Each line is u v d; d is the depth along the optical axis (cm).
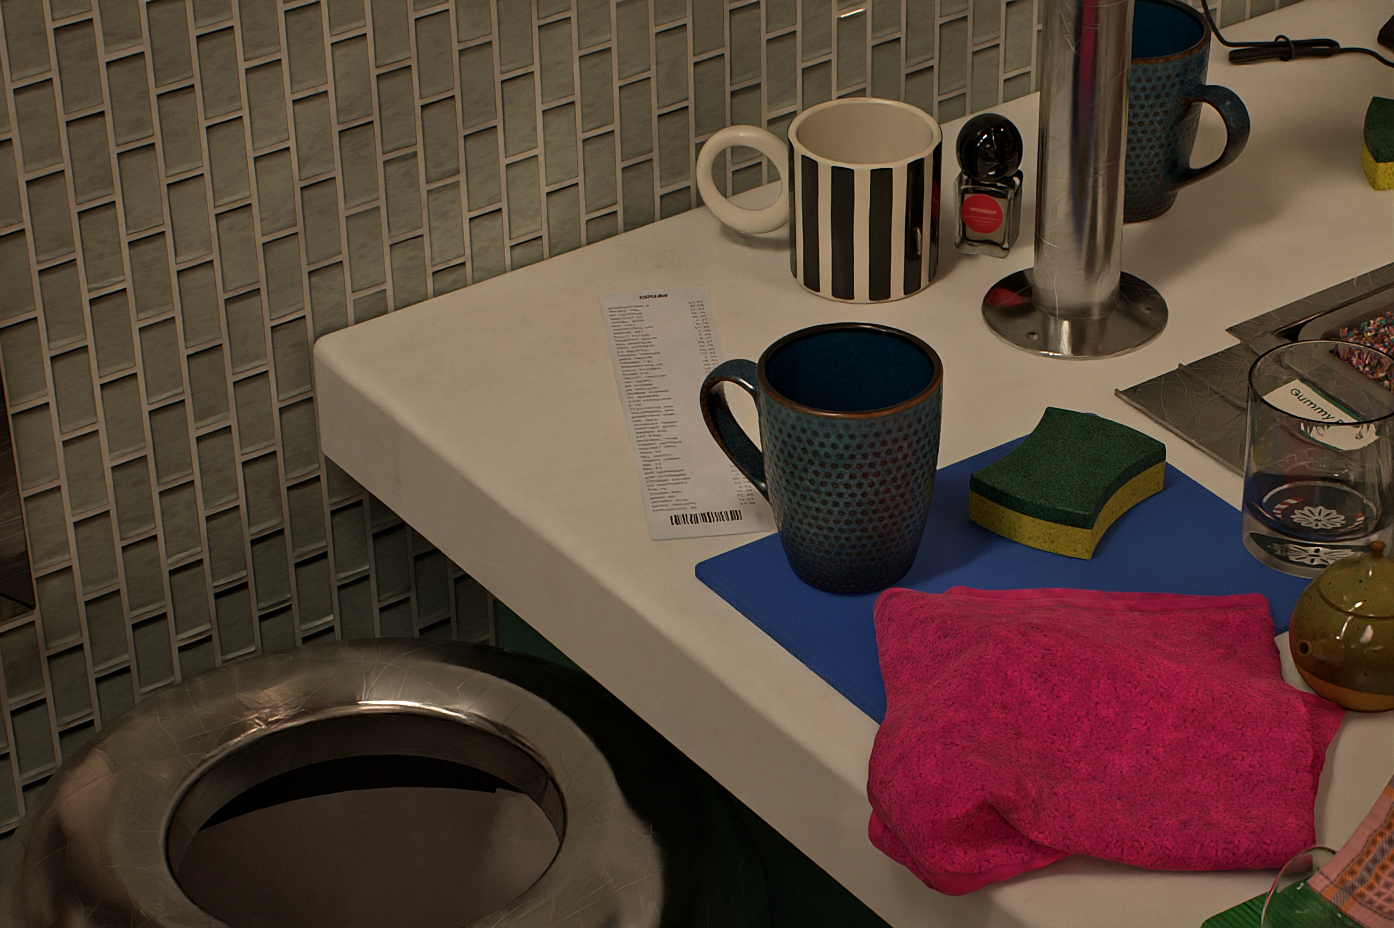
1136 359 201.6
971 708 166.3
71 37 183.8
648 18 206.5
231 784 189.5
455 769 204.8
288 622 210.5
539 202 207.7
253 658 194.7
